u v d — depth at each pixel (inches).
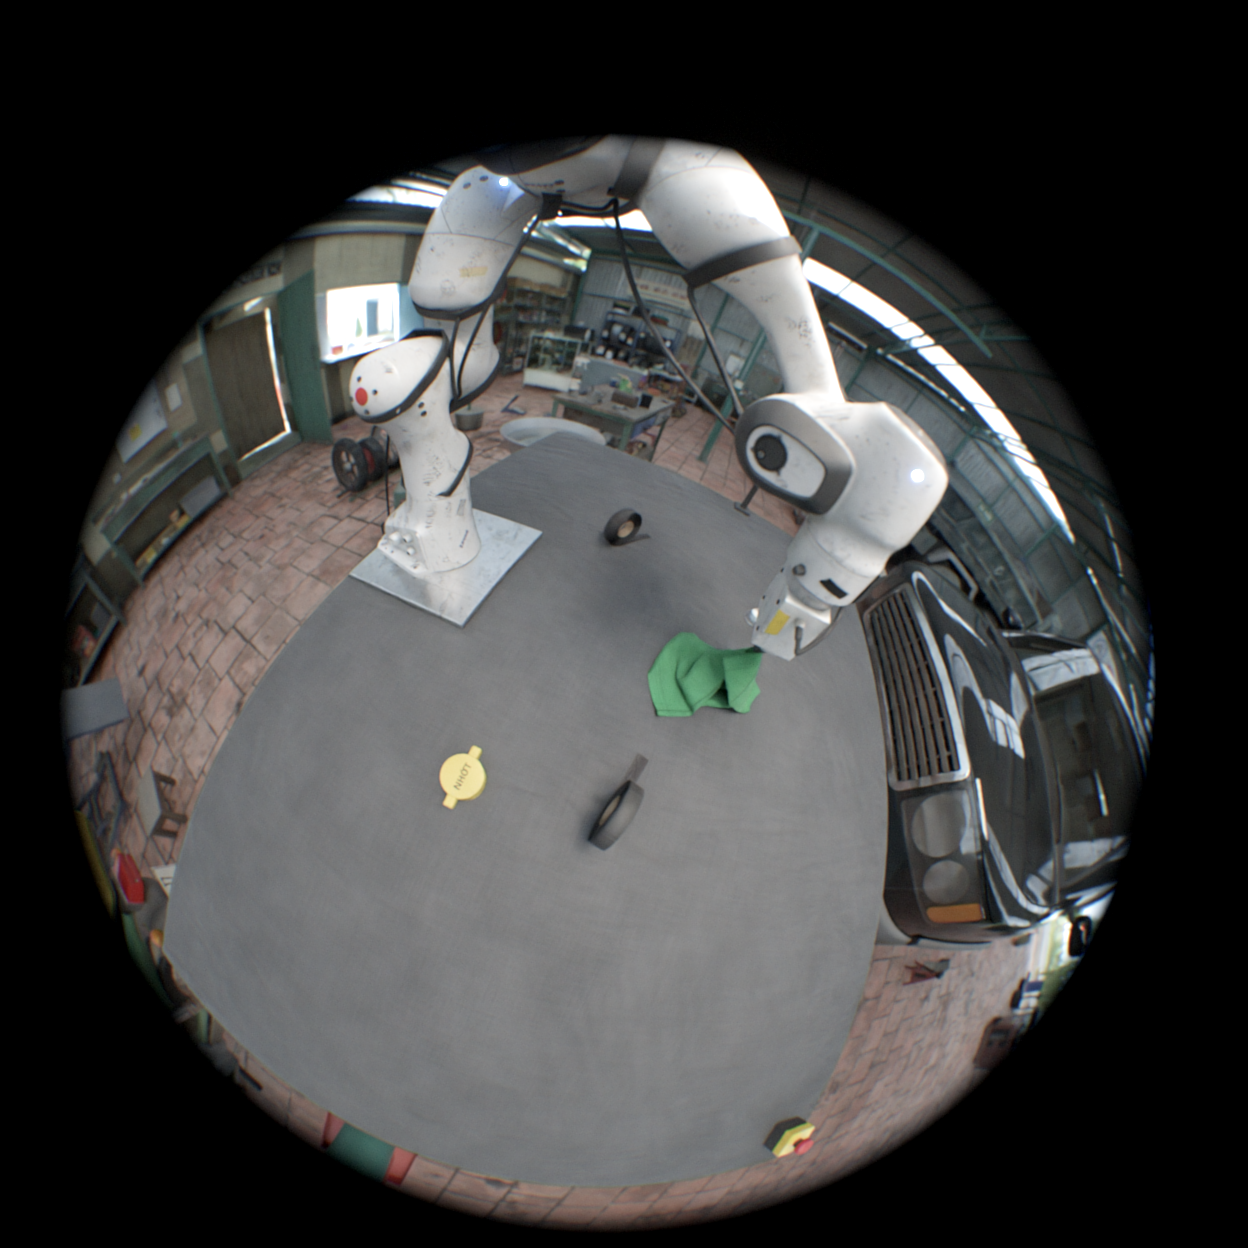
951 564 115.00
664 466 113.09
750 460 7.97
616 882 14.15
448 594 19.02
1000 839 11.64
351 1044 5.49
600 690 19.13
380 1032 6.69
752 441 7.42
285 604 45.55
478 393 12.32
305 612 46.39
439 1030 7.92
